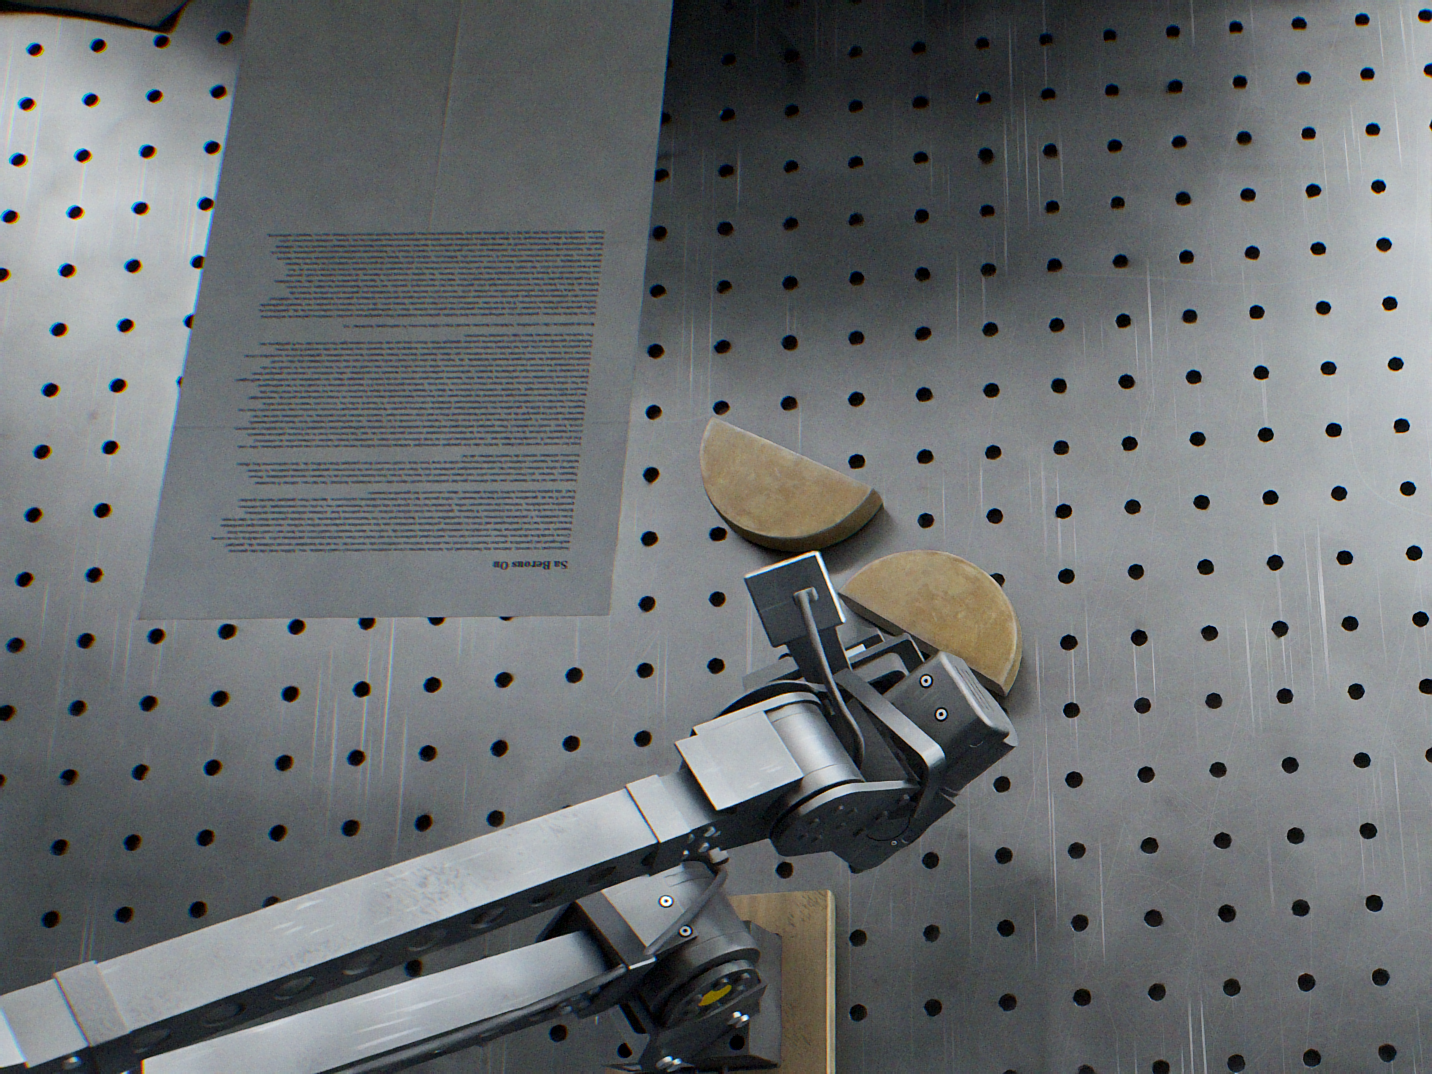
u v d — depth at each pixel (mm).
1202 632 1163
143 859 1122
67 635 1164
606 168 1259
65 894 1116
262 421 1206
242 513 1187
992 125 1266
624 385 1211
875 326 1222
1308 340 1215
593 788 1132
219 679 1155
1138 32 1286
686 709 1146
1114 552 1173
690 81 1279
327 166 1262
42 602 1171
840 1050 1083
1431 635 1155
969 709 866
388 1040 786
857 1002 1092
